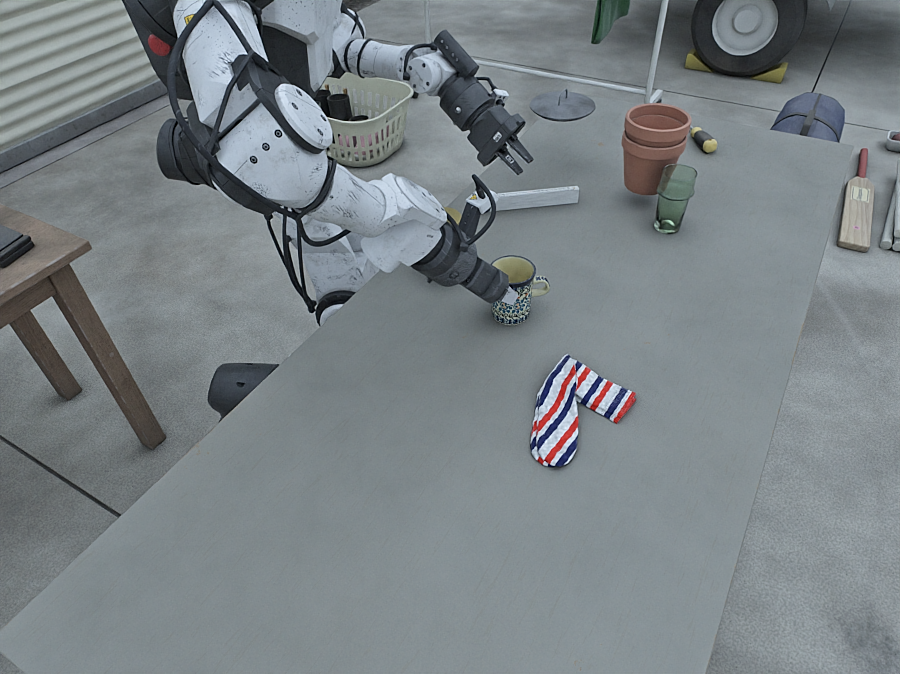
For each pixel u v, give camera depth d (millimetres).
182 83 1028
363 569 824
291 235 1235
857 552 1609
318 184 712
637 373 1053
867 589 1540
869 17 4390
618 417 977
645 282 1223
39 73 3223
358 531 863
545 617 771
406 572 819
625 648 742
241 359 2191
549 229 1363
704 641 744
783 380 1031
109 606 801
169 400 2066
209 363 2182
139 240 2739
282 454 961
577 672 725
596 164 1556
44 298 1477
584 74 3858
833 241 2554
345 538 856
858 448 1835
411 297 1216
